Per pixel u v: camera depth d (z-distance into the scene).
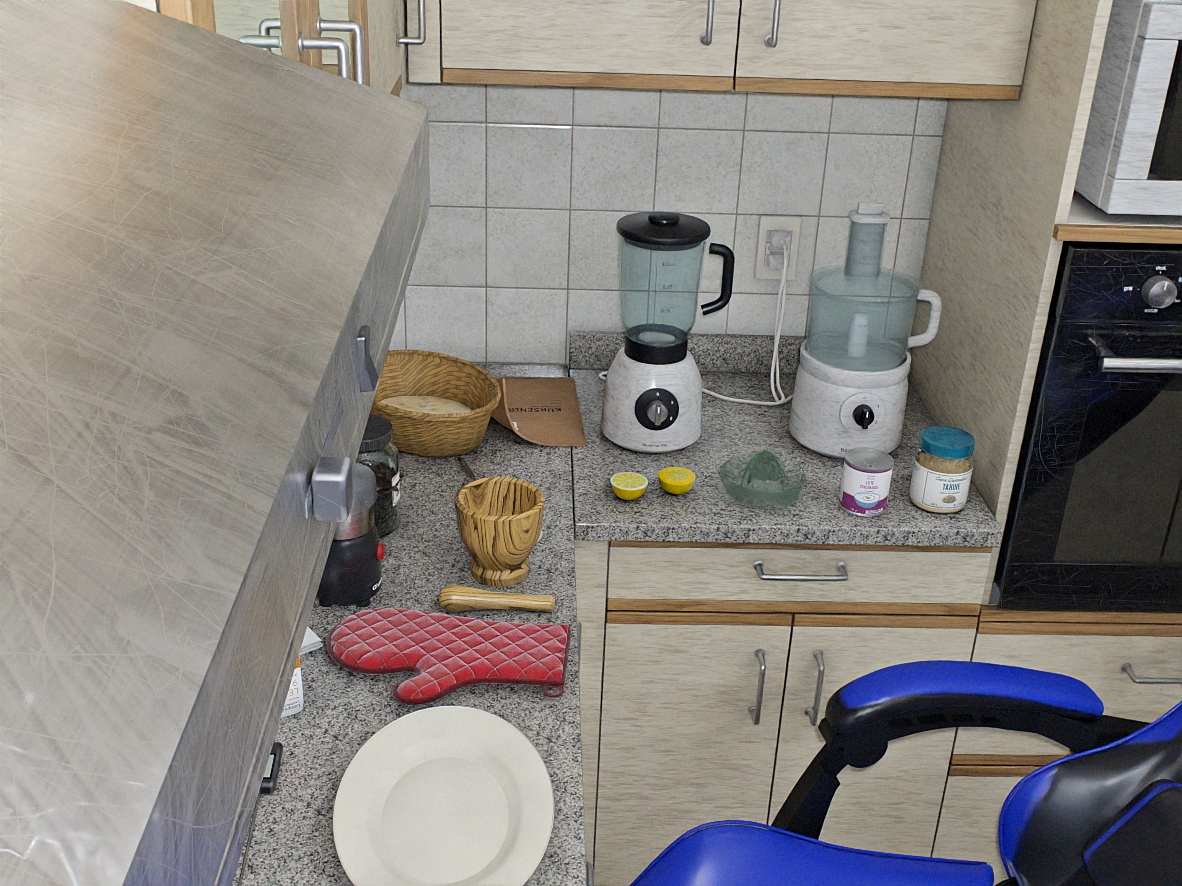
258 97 0.581
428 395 2.247
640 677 2.066
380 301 0.536
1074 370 1.838
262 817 1.336
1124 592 2.009
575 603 1.716
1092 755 1.704
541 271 2.364
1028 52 1.874
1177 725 1.669
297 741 1.445
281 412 0.362
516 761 1.399
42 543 0.263
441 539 1.851
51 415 0.300
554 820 1.347
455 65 1.858
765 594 2.003
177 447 0.319
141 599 0.267
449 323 2.404
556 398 2.291
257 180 0.497
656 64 1.866
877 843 2.238
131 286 0.372
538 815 1.323
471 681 1.528
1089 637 2.056
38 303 0.337
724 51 1.860
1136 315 1.803
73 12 0.533
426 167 0.739
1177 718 1.677
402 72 1.819
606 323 2.413
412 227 0.664
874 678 1.662
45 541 0.264
